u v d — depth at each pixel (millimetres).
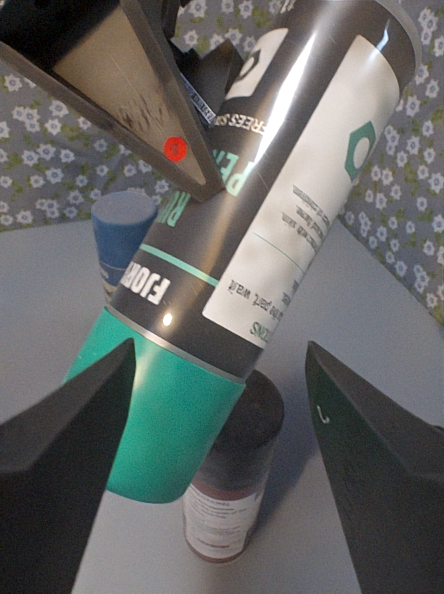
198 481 292
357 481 90
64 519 85
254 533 406
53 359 540
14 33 137
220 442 254
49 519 79
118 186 744
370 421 85
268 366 550
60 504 83
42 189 702
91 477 96
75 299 619
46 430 81
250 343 161
